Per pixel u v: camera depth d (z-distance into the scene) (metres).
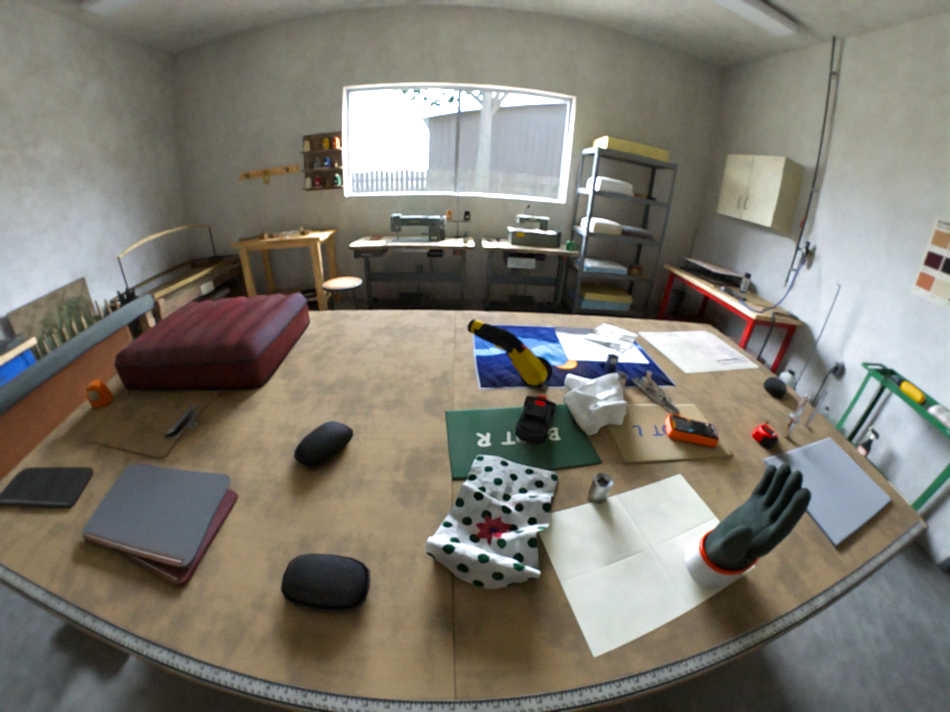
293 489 0.512
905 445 1.176
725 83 2.481
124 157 1.778
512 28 2.314
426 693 0.274
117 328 0.902
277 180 2.914
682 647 0.312
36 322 1.180
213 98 2.265
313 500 0.500
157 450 0.516
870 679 0.509
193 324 0.801
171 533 0.367
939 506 0.860
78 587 0.233
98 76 1.157
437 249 3.251
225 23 1.682
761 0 1.117
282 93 2.422
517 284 3.818
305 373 0.830
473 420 0.717
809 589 0.339
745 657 0.780
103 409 0.583
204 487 0.460
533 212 3.384
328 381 0.807
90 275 1.713
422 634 0.339
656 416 0.758
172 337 0.718
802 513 0.262
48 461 0.390
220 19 1.587
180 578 0.317
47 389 0.574
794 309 2.243
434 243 3.009
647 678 0.282
